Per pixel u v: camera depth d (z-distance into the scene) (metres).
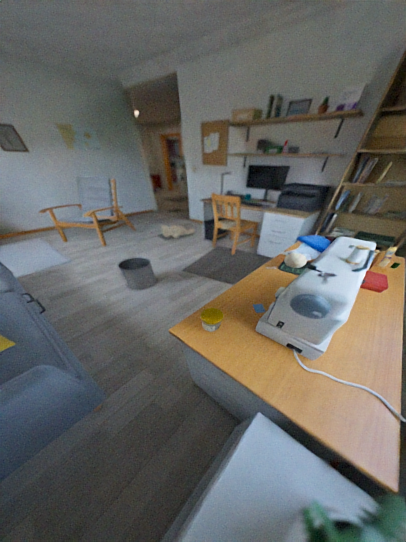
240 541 0.284
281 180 2.109
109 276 1.906
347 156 1.791
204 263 2.192
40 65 2.201
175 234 2.844
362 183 1.708
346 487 0.334
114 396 0.945
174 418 0.870
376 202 1.708
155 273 1.975
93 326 1.335
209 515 0.304
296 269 0.876
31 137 2.435
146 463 0.739
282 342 0.493
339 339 0.535
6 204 2.582
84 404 0.764
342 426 0.357
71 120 2.620
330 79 1.567
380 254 0.971
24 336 0.823
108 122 2.924
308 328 0.402
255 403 0.528
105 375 1.035
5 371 0.684
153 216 3.956
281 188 1.922
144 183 3.849
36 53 2.117
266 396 0.400
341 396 0.404
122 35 1.824
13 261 2.124
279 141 2.047
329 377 0.439
